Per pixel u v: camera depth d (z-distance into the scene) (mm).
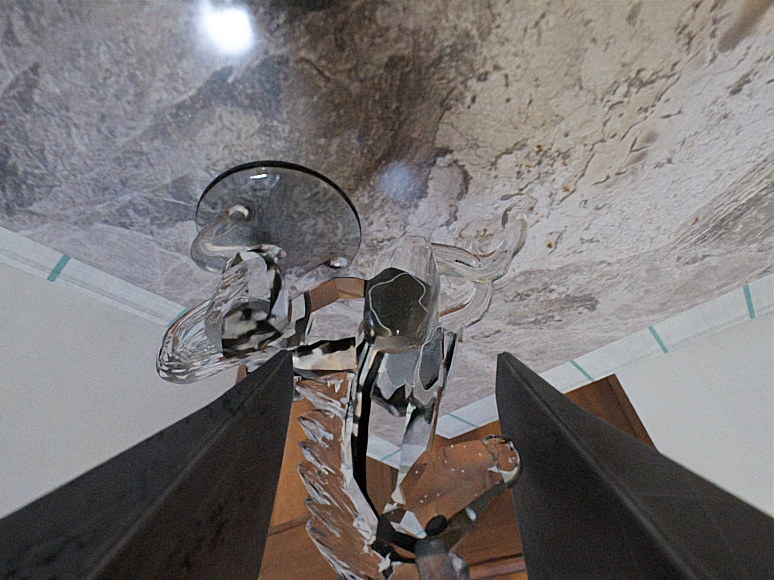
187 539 51
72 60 101
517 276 181
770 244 181
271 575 784
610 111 125
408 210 147
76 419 915
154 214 138
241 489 67
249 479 70
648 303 207
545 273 181
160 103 111
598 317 213
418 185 139
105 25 96
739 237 175
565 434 60
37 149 117
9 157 118
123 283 164
